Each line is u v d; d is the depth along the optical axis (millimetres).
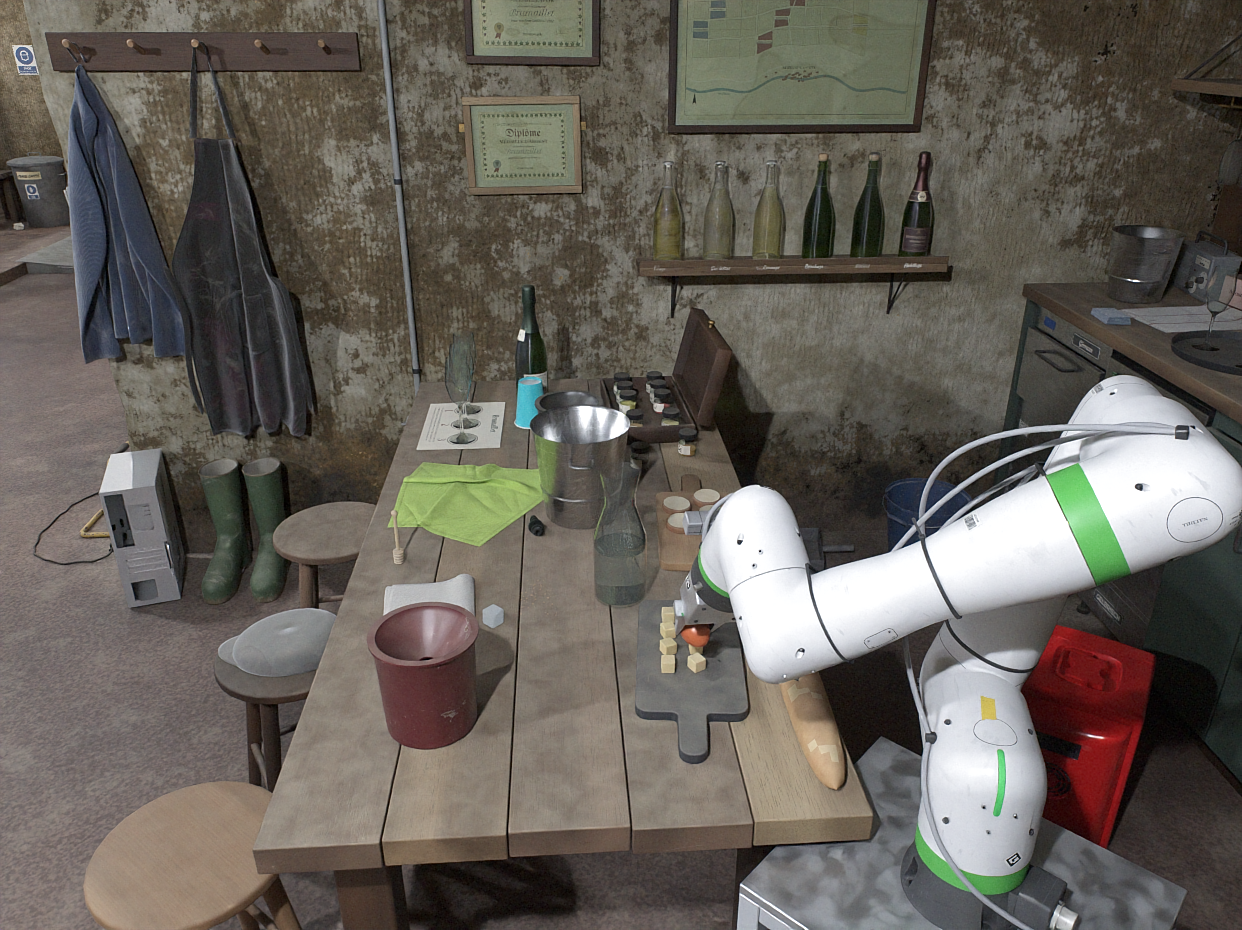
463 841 1218
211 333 2936
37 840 2177
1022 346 3204
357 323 3054
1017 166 2994
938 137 2934
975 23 2805
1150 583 2545
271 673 1982
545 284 3045
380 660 1294
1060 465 1132
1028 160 2989
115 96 2727
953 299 3160
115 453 3382
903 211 3022
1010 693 1190
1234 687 2216
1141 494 915
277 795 1278
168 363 3064
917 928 1164
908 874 1219
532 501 2055
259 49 2683
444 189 2900
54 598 3084
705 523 1305
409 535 1921
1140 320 2736
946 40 2819
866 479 3426
